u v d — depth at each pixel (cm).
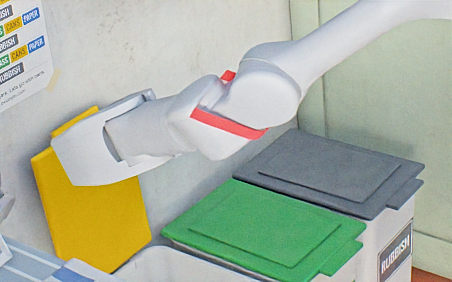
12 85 187.4
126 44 208.5
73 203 197.7
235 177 232.3
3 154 189.4
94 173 124.4
